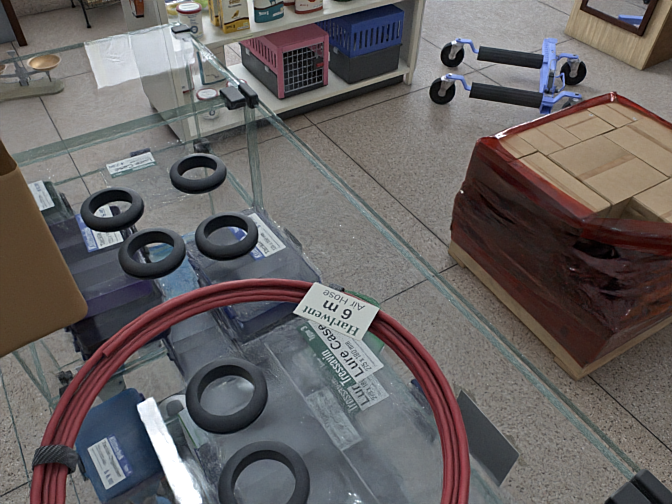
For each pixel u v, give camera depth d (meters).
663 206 1.417
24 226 0.344
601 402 1.530
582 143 1.600
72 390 0.360
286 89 2.479
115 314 0.619
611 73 2.862
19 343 0.397
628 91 2.735
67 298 0.399
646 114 1.720
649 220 1.420
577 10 3.063
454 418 0.352
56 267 0.377
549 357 1.630
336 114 2.531
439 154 2.330
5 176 0.318
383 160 2.292
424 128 2.466
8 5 2.780
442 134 2.435
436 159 2.305
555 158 1.545
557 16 3.352
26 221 0.342
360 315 0.403
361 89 2.632
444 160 2.301
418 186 2.177
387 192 2.147
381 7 2.463
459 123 2.500
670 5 2.646
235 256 0.462
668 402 1.534
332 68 2.598
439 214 2.064
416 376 0.386
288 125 2.459
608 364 1.617
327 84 2.518
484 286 1.819
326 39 2.357
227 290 0.428
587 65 2.918
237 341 0.566
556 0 3.526
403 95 2.662
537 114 2.568
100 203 0.508
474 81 2.772
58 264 0.377
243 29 2.099
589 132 1.645
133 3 1.864
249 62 2.552
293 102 2.425
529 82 2.777
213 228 0.488
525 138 1.615
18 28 2.868
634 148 1.589
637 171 1.511
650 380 1.582
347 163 2.272
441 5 3.431
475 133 2.446
